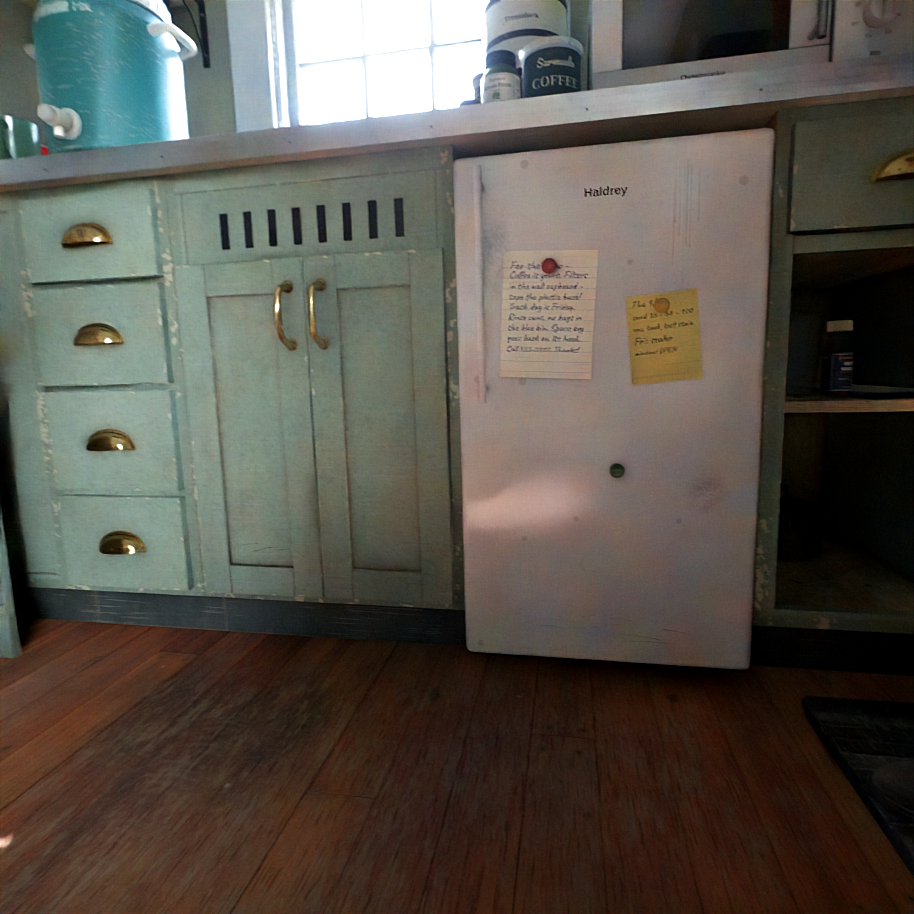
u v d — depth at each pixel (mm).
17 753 810
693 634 900
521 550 933
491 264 876
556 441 896
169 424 1045
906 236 802
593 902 561
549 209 849
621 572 907
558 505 910
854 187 788
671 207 817
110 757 796
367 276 936
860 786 666
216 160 933
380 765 765
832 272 1090
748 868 593
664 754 771
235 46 1506
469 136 873
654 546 891
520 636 955
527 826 656
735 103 783
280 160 949
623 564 905
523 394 895
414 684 960
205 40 1535
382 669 1011
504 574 944
